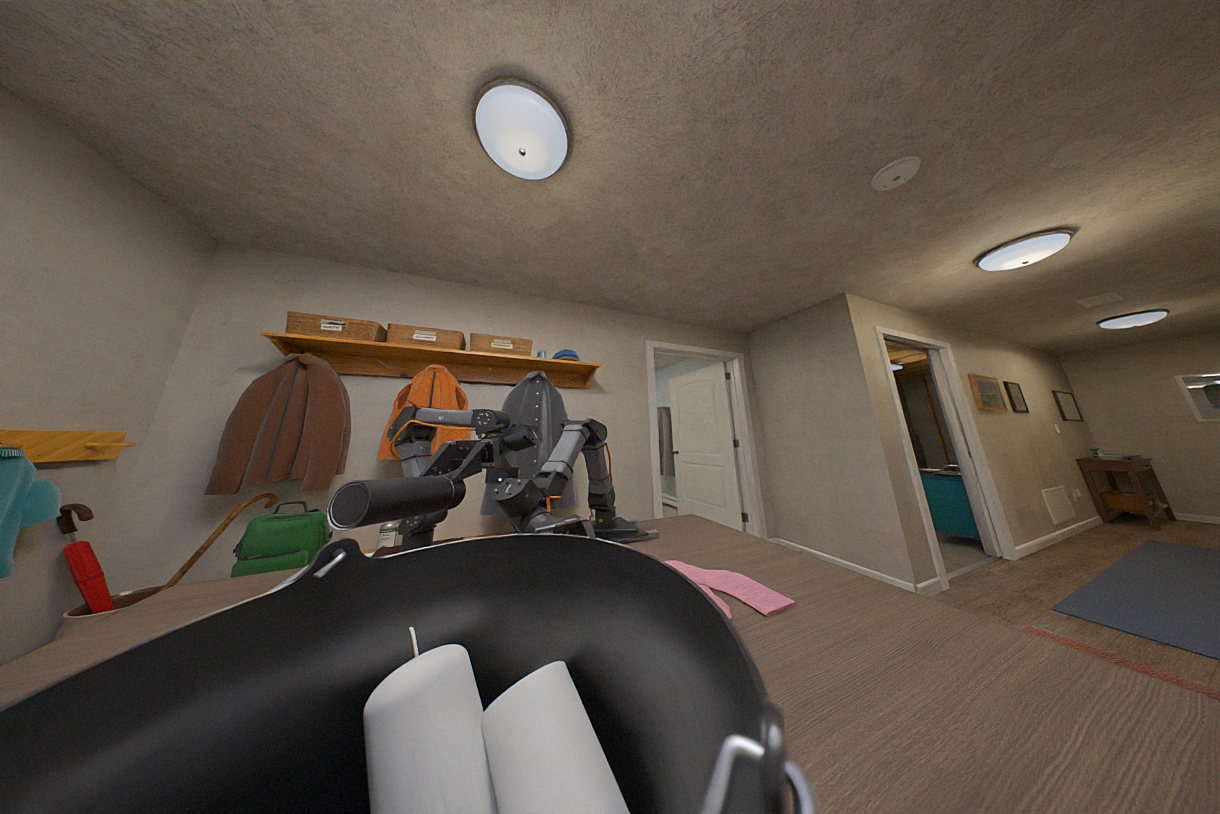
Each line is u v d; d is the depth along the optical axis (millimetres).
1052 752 254
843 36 706
